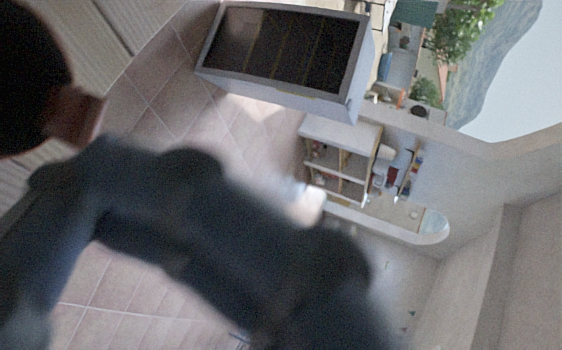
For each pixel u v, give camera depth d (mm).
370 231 6484
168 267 65
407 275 6037
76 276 1308
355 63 1242
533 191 2721
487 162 2734
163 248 62
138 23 271
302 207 4931
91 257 1375
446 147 2926
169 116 1570
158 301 2076
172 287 2195
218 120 2000
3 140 97
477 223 3873
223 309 59
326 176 4715
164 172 50
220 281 60
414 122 3080
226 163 56
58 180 53
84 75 242
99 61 251
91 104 108
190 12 1371
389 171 3610
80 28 219
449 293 4499
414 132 3033
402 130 3106
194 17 1413
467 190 3353
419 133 3013
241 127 2306
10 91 146
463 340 2824
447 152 2985
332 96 1287
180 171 51
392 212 6688
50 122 108
